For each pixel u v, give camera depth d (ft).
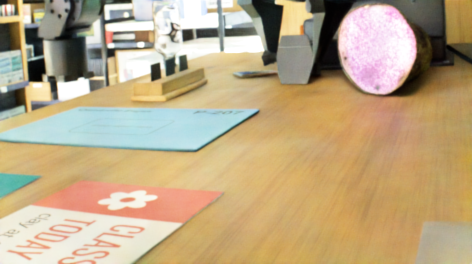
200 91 2.346
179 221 1.008
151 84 2.172
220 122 1.742
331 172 1.259
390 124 1.647
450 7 3.754
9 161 1.407
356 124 1.673
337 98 2.063
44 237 0.934
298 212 1.041
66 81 2.698
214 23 7.447
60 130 1.699
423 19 2.702
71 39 2.728
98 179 1.263
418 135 1.510
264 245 0.907
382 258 0.839
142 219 1.019
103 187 1.198
